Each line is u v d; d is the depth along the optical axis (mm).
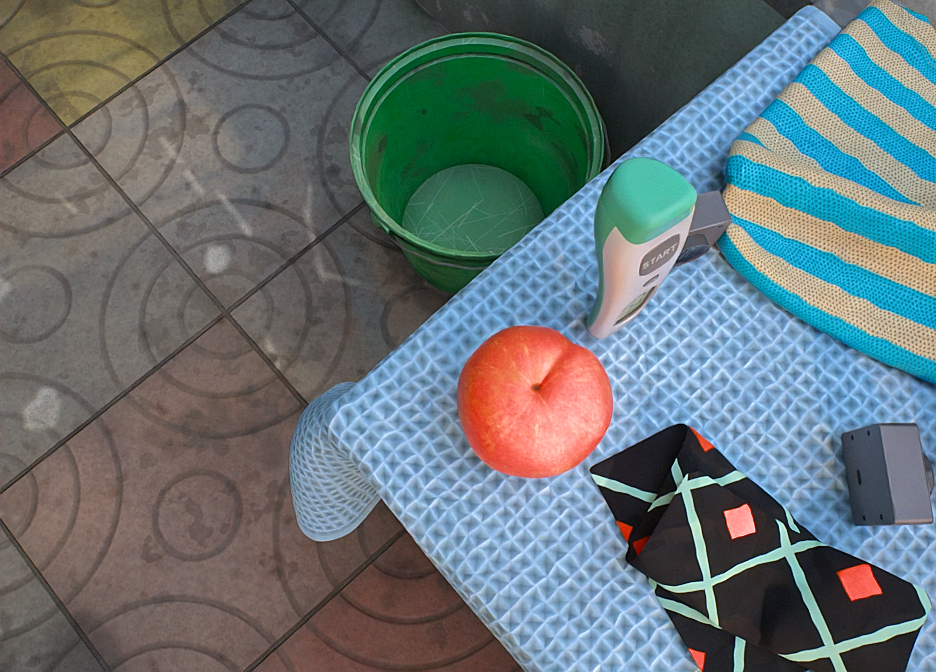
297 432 514
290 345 1064
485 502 436
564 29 944
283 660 957
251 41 1194
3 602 975
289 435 1031
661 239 342
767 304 467
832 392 453
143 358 1059
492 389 381
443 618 969
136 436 1031
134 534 997
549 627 418
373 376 456
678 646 416
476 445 397
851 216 444
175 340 1066
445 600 975
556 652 414
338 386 645
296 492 561
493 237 1100
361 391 452
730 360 458
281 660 957
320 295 1083
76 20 1205
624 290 373
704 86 812
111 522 1001
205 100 1166
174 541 995
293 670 954
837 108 492
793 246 464
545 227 482
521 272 472
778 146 484
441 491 437
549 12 944
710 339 461
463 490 438
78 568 986
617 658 414
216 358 1059
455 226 1105
